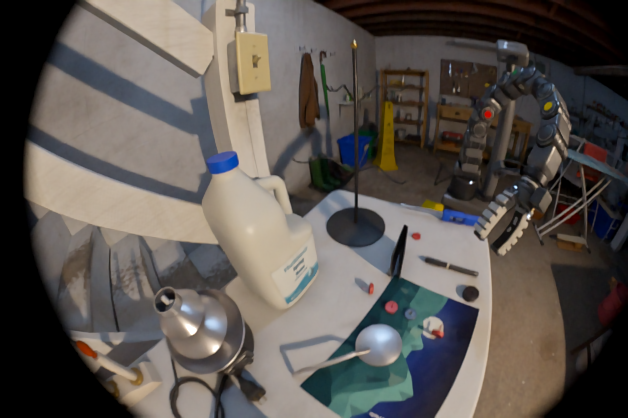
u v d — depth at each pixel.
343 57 2.323
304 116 1.832
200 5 0.664
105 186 0.133
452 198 0.573
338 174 2.346
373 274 0.370
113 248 0.466
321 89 2.080
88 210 0.102
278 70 1.468
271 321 0.269
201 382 0.119
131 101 0.545
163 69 0.662
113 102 0.442
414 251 0.417
